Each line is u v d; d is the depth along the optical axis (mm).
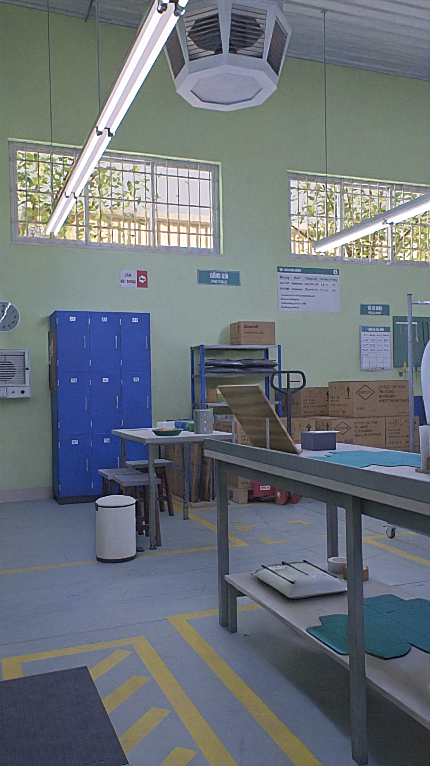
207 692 2289
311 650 2631
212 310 7066
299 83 7472
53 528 5044
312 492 2125
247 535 4669
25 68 6406
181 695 2270
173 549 4306
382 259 7982
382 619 2274
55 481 6230
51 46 6497
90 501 6165
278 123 7373
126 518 4023
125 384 6256
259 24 4981
